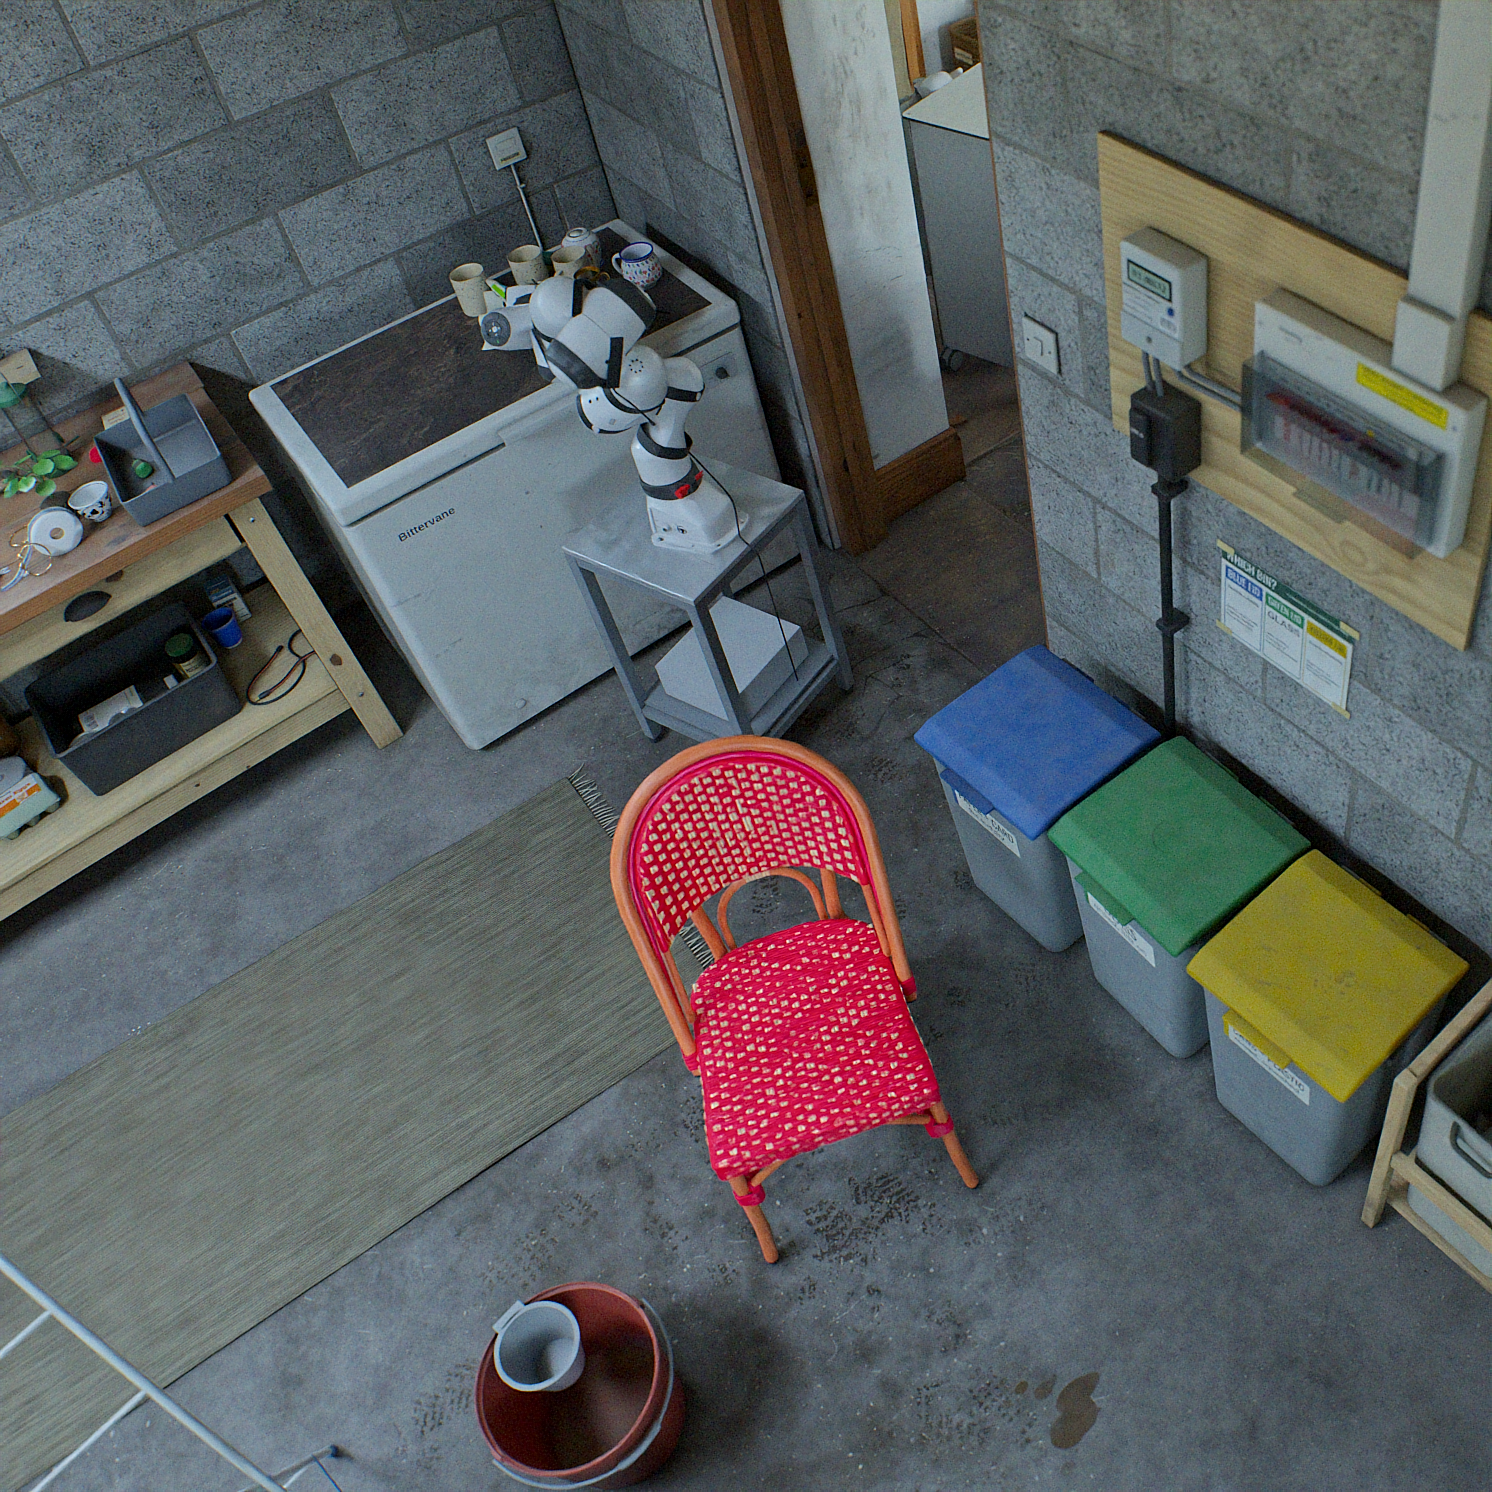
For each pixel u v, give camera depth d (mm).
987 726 2740
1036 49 2048
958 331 4320
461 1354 2406
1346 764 2482
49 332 2847
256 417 3302
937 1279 2513
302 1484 2237
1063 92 2059
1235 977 2351
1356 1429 2321
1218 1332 2441
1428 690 2184
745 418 3439
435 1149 2671
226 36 2817
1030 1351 2422
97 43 2635
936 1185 2638
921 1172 2656
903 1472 2281
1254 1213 2592
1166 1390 2373
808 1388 2377
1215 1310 2468
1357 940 2394
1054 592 2979
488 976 2951
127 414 2939
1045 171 2198
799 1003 2430
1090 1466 2287
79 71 2638
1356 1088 2221
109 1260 2493
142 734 2998
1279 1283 2500
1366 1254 2533
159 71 2753
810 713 3469
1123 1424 2334
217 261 3047
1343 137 1704
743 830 2409
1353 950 2381
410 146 3245
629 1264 2528
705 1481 2267
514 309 2672
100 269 2864
